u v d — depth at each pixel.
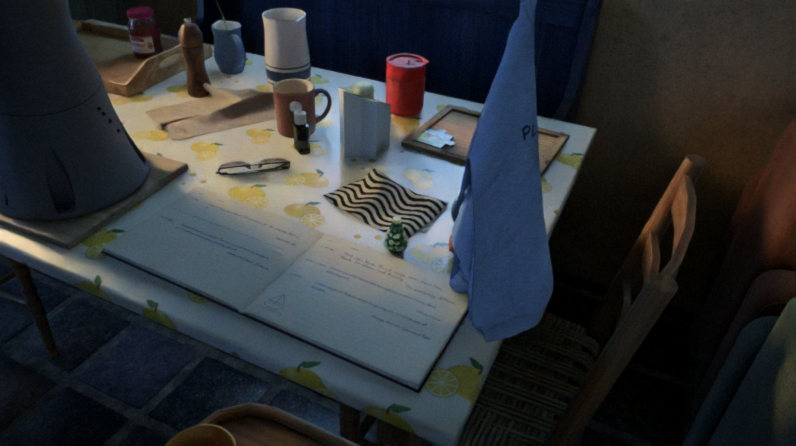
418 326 0.746
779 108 1.493
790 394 0.761
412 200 0.989
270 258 0.849
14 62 0.781
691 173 0.924
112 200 0.933
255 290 0.796
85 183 0.901
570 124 1.268
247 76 1.431
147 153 1.078
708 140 1.608
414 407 0.657
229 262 0.837
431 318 0.759
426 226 0.939
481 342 0.741
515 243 0.716
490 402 1.055
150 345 1.716
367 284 0.809
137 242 0.868
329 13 1.894
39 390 1.574
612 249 1.912
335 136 1.187
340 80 1.428
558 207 1.001
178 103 1.292
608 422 1.549
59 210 0.903
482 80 1.782
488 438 0.985
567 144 1.192
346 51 1.939
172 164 1.048
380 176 1.012
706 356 1.397
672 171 1.695
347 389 0.675
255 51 2.105
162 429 1.491
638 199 1.785
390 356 0.704
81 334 1.742
